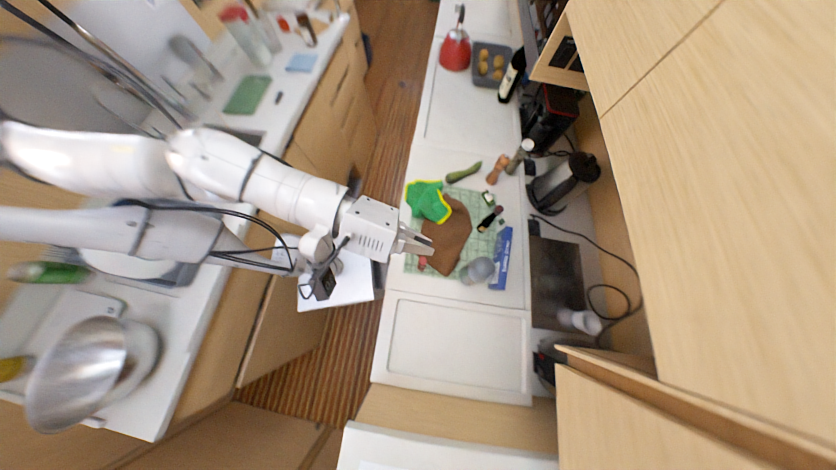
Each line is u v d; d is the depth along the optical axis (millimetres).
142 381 459
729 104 128
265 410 1145
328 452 969
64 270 487
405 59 2334
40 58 449
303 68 867
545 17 415
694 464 122
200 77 800
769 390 98
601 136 726
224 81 844
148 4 616
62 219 196
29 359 452
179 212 290
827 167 90
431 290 563
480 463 290
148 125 664
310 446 965
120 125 602
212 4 803
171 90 718
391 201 1669
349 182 1720
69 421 360
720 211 128
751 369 106
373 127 1815
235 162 192
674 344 144
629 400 170
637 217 187
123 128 609
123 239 236
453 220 618
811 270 91
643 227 180
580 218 730
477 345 530
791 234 98
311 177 232
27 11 424
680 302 144
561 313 555
